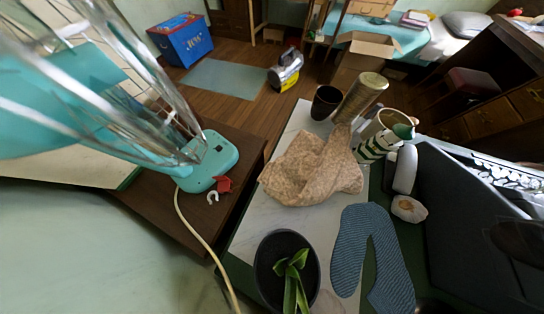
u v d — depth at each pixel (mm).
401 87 1642
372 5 1404
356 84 281
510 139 707
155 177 339
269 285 174
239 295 243
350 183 260
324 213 273
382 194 291
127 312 139
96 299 136
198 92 1633
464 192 211
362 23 1391
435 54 1275
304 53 2087
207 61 1995
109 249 201
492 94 949
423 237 249
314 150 325
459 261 187
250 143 386
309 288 170
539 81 631
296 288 156
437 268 206
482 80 978
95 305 131
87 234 207
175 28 1558
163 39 1572
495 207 174
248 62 1967
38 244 157
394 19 1452
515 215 158
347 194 291
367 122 394
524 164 628
